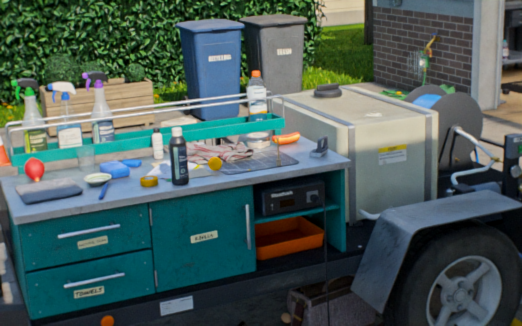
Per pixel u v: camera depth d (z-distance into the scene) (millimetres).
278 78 7676
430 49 7861
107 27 8877
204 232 2738
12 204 2545
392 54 8767
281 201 2876
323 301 3272
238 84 7545
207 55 7324
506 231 3320
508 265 3095
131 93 7316
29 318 2593
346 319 3370
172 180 2679
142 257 2665
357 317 3406
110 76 9029
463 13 7501
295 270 2931
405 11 8404
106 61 8948
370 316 3453
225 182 2703
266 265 2918
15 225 2561
